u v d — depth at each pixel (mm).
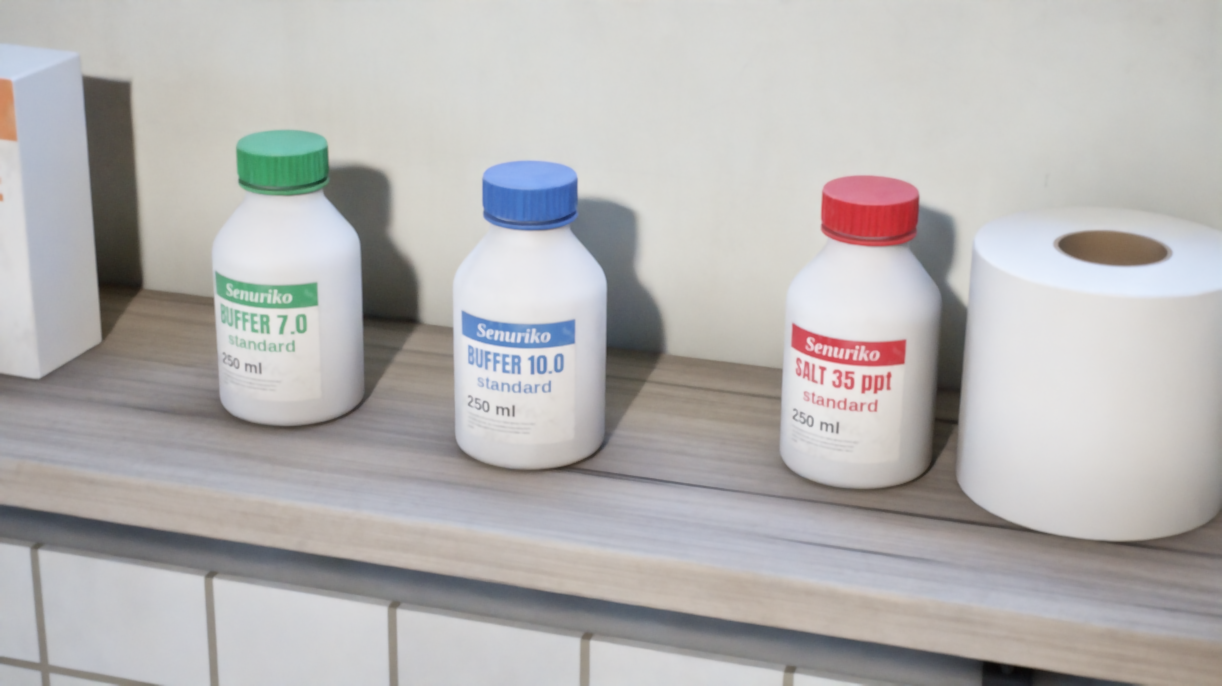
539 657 1072
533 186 847
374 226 1028
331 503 850
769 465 888
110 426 916
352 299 913
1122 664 769
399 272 1032
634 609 1058
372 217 1026
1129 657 767
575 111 977
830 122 944
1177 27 887
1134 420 809
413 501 853
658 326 1002
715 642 1051
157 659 1143
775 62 942
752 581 802
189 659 1137
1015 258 827
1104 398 807
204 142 1039
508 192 848
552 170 867
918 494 864
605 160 981
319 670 1114
